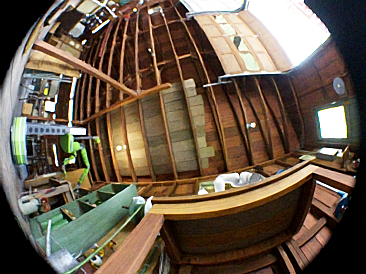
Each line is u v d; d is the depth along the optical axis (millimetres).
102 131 3019
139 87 2708
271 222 367
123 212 1088
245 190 423
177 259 403
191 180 2210
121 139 2834
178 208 446
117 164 2879
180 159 2481
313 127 1167
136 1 2285
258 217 395
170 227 485
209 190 2246
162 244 618
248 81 2911
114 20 3058
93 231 564
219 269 303
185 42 3680
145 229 309
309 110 1222
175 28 3432
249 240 391
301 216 242
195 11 2017
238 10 1635
